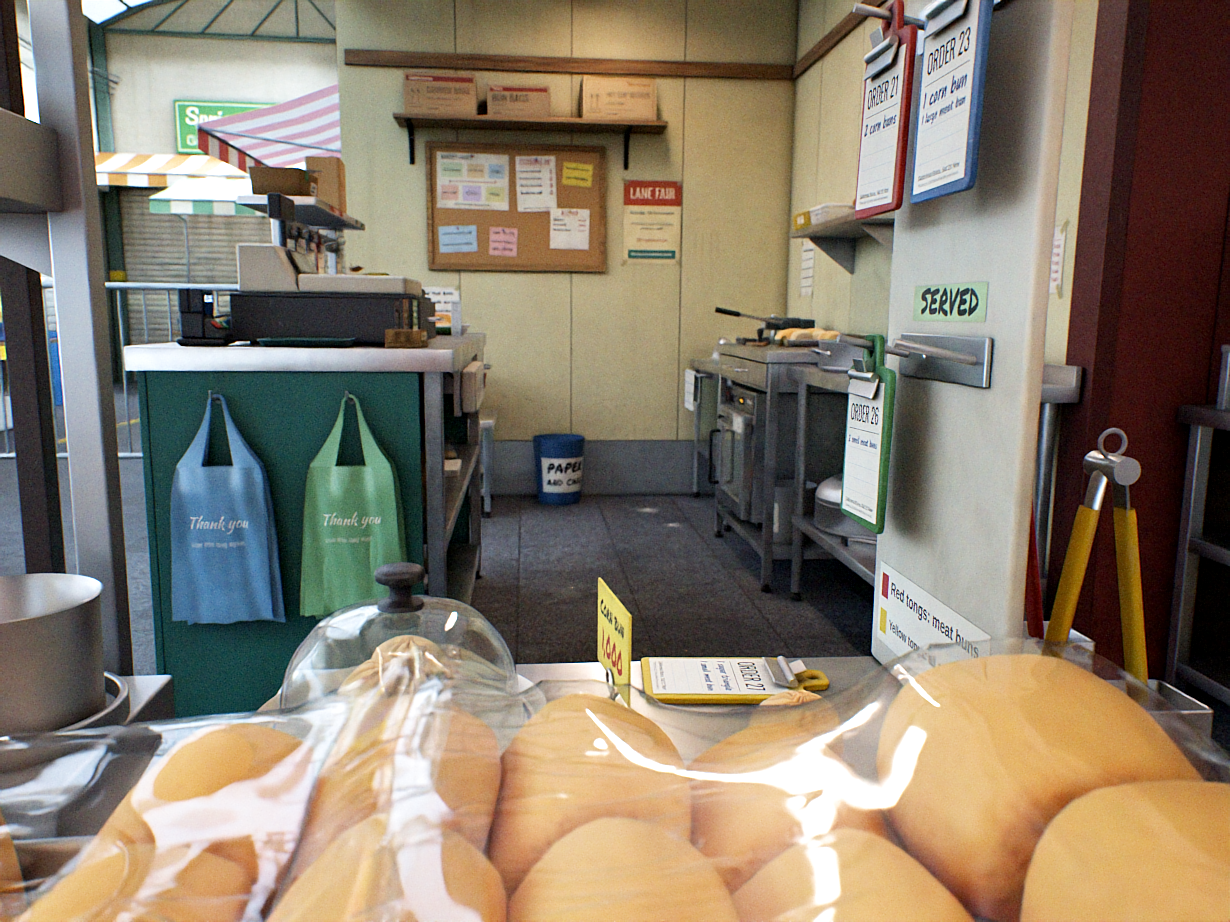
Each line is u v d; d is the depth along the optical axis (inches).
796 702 23.06
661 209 196.98
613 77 183.76
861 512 27.54
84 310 26.67
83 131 26.26
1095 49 93.34
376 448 74.29
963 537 24.20
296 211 112.07
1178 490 96.54
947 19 21.61
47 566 71.93
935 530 25.84
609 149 194.30
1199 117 90.80
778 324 168.84
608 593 22.34
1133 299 93.00
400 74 188.45
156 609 75.87
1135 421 94.98
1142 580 97.72
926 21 23.34
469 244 194.12
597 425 202.90
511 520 179.55
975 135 20.78
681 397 203.59
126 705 25.12
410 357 74.46
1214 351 94.59
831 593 134.46
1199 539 93.10
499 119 182.42
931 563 26.11
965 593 24.12
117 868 11.63
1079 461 95.91
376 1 186.02
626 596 132.00
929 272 26.16
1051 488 101.23
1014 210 21.66
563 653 109.69
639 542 163.24
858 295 159.13
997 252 22.43
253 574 74.62
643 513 187.00
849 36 163.40
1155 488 96.28
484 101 190.66
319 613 75.49
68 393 26.97
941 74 22.37
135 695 26.67
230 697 77.52
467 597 113.36
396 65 187.41
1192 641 97.50
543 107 183.36
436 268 194.03
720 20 192.37
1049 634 24.37
